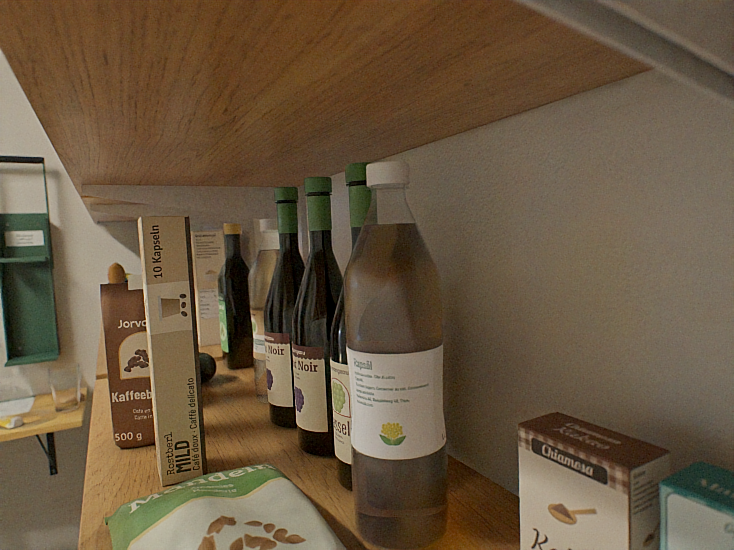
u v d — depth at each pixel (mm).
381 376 350
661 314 322
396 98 339
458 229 501
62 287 1785
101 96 306
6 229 1693
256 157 549
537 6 132
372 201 446
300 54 252
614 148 343
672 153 308
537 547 306
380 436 355
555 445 288
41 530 1789
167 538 309
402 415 351
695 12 144
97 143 441
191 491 358
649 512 260
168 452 477
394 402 351
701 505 220
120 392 561
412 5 203
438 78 300
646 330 332
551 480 293
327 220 532
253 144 476
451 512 411
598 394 369
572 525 281
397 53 256
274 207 852
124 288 573
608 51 266
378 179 360
